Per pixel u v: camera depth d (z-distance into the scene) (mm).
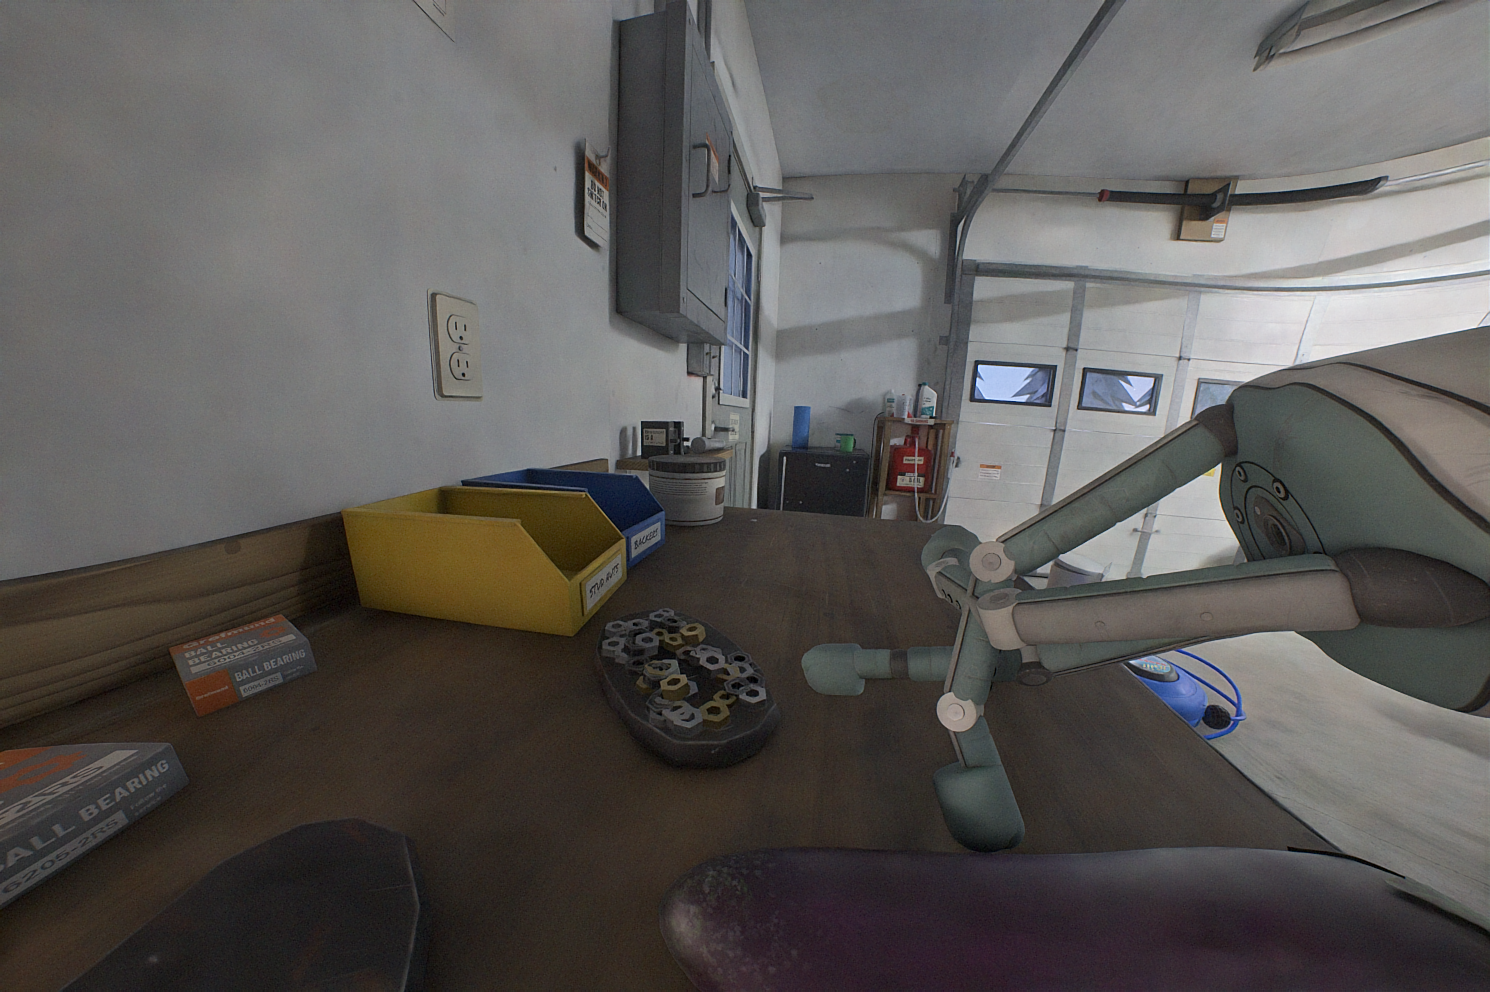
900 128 2085
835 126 2124
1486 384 56
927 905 86
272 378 268
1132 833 138
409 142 338
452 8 346
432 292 392
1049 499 2754
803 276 2844
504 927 111
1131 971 74
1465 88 1618
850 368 2923
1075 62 1139
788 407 3091
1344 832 928
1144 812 146
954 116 1931
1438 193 1914
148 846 118
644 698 205
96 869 112
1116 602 94
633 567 421
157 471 211
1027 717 210
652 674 207
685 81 630
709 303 893
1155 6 1258
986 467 2814
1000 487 2822
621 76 651
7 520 168
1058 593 108
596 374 722
